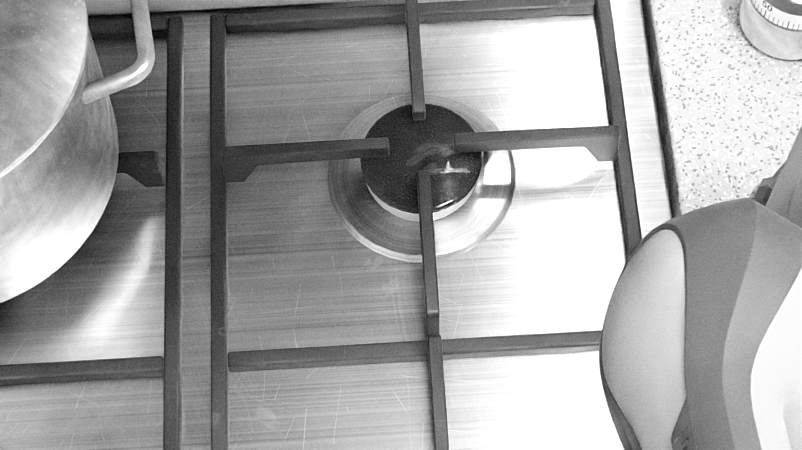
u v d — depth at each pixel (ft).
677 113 3.570
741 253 1.989
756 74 3.614
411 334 3.392
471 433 3.296
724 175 3.502
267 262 3.467
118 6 3.707
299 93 3.652
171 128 3.571
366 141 3.438
